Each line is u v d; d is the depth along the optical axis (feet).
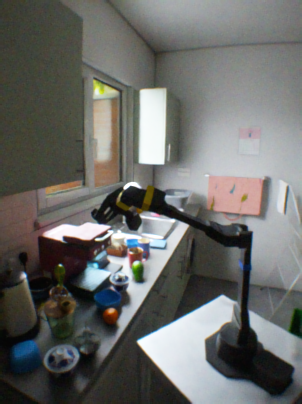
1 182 2.121
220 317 2.917
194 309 7.273
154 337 2.587
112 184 6.918
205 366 2.175
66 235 3.195
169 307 5.569
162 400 4.267
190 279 9.056
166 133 7.225
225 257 8.847
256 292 8.104
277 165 7.753
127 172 7.551
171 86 8.702
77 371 2.058
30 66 2.303
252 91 7.712
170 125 7.598
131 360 2.976
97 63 5.238
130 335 2.876
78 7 4.380
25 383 1.849
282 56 7.187
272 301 7.531
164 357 2.301
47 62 2.517
